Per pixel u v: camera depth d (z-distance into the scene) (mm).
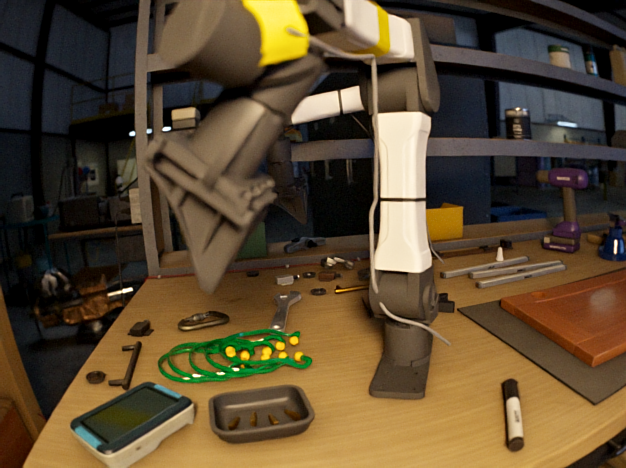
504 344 590
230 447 397
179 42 214
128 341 674
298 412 459
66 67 8654
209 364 598
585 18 1225
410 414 445
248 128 275
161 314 815
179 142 286
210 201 287
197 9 210
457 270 974
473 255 1150
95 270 3794
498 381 487
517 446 337
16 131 6104
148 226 1098
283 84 271
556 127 14913
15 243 6165
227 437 393
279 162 928
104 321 2808
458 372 529
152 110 1248
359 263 1152
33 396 1209
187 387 527
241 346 636
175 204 307
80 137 9874
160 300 905
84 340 2609
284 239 6209
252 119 275
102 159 11879
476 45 13895
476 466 332
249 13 220
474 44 13876
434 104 489
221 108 279
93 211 3228
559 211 7472
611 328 522
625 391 374
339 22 286
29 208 3527
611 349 453
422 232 520
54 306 2552
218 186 281
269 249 1301
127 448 340
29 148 6790
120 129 11772
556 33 14081
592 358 452
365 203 2893
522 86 14522
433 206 2776
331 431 426
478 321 681
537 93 14681
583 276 854
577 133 15170
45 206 3554
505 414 411
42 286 2464
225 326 750
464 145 1218
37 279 2439
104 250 6119
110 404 413
